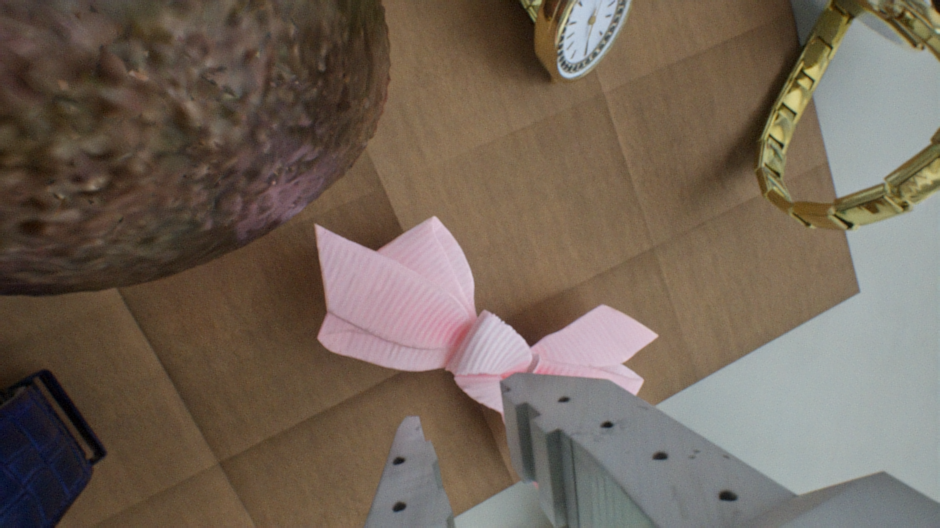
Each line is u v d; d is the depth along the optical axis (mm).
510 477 148
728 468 70
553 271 143
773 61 152
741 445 173
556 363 129
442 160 132
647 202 148
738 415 171
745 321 161
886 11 127
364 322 114
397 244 117
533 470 98
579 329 130
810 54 151
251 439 129
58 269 55
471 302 126
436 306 118
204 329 123
